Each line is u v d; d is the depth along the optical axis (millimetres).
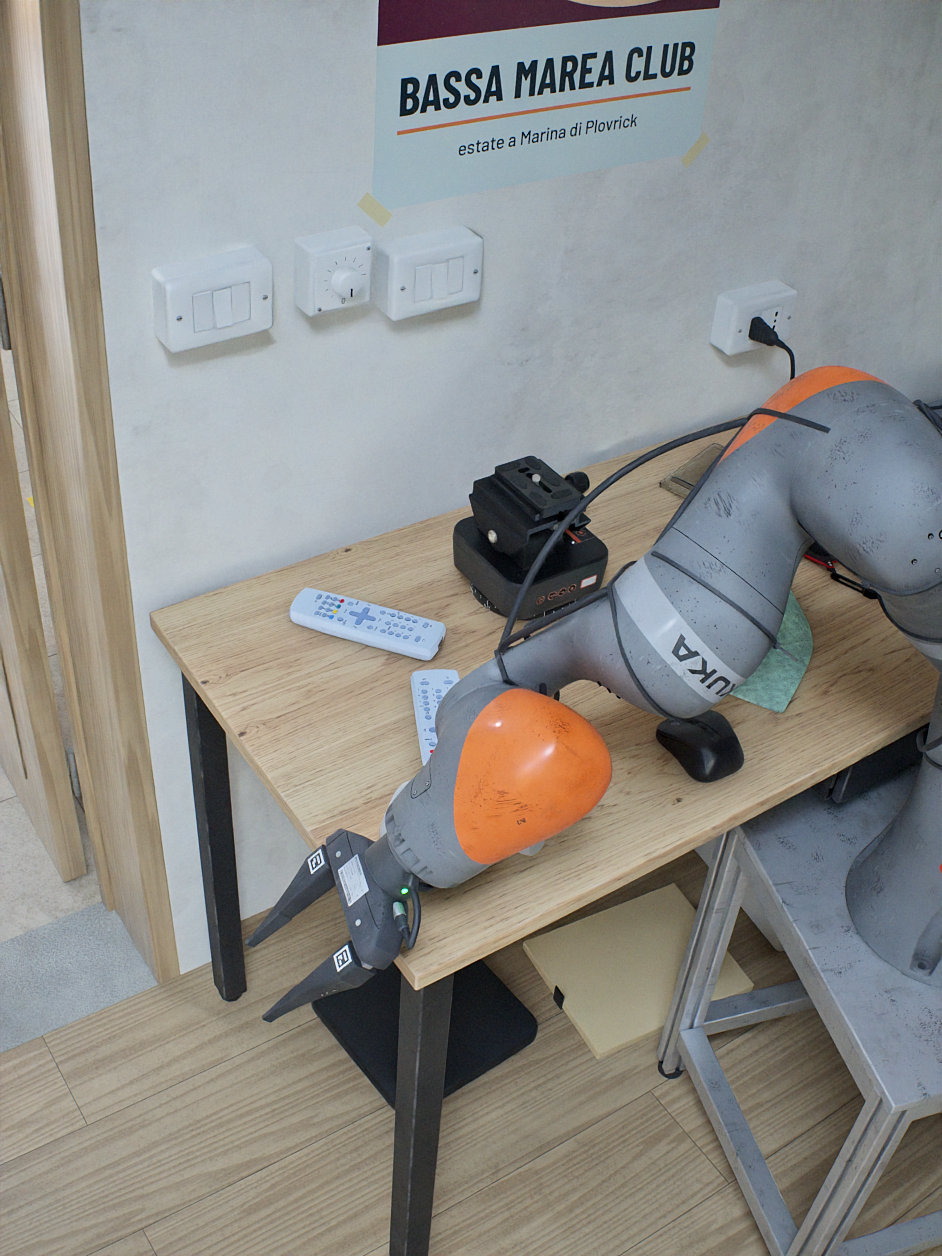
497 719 1183
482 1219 1884
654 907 2321
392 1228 1758
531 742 1159
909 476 1031
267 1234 1842
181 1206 1864
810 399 1114
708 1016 2013
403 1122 1562
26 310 1555
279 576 1749
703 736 1520
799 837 1696
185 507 1655
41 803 2208
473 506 1697
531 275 1758
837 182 1990
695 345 2018
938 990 1524
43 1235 1808
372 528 1856
